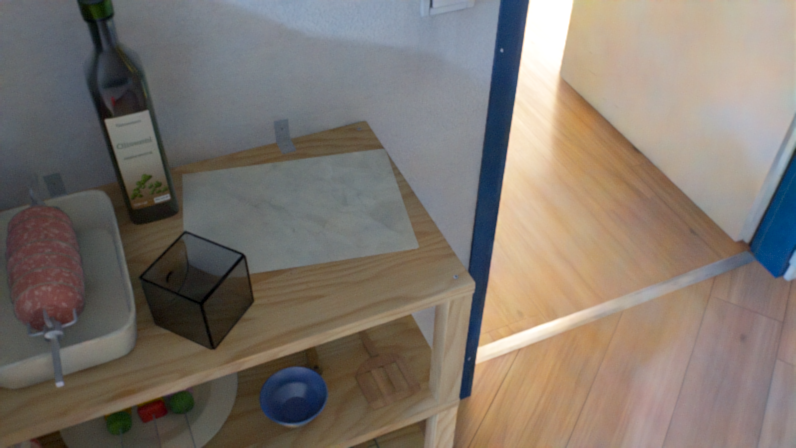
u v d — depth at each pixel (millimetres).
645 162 2378
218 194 947
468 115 1150
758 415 1707
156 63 883
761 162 1940
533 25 3003
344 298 827
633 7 2244
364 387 1020
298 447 957
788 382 1774
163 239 889
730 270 2039
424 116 1114
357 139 1037
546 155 2393
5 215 846
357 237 895
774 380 1778
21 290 717
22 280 723
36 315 717
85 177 945
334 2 927
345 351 1068
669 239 2124
